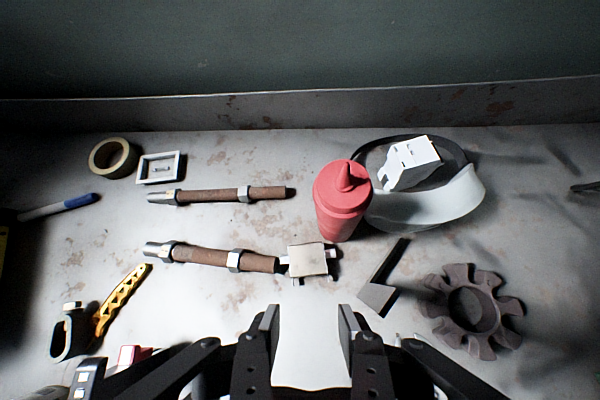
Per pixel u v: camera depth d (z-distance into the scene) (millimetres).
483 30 262
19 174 457
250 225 363
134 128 443
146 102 368
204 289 339
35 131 485
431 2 239
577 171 328
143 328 332
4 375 336
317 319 308
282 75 340
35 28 302
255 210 370
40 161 462
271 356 110
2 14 288
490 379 266
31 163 463
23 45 328
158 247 341
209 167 408
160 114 395
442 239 321
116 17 278
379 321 298
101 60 338
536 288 289
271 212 365
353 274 320
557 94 301
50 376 327
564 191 322
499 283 268
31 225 414
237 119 395
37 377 329
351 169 187
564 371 261
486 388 72
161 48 311
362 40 281
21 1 271
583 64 297
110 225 395
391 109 345
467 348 267
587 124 348
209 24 275
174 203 374
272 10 256
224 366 93
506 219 319
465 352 276
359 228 340
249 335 101
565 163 334
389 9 247
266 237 353
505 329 254
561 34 264
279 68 328
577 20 250
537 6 240
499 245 309
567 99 308
